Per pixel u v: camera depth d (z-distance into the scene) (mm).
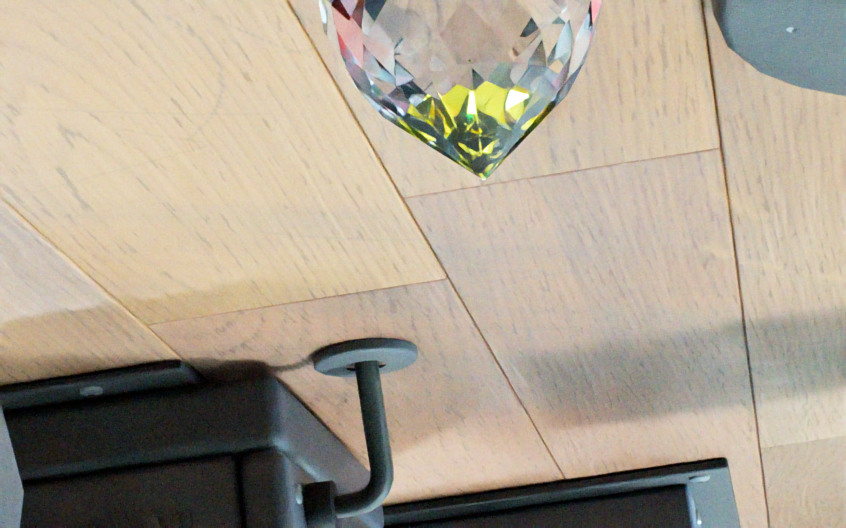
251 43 366
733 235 499
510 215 466
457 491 735
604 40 381
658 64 394
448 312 531
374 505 560
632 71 396
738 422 682
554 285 519
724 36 366
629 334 568
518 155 432
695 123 425
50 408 559
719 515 810
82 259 463
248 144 410
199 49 366
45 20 348
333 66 380
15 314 495
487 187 448
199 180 426
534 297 527
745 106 419
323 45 370
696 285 532
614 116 417
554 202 461
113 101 383
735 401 654
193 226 451
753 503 818
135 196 430
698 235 494
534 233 480
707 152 442
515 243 485
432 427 643
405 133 414
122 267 471
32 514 552
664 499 743
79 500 550
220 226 453
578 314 545
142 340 526
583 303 536
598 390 622
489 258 494
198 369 556
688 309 552
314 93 390
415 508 742
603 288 526
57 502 551
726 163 450
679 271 519
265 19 358
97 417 556
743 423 684
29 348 522
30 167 409
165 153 410
